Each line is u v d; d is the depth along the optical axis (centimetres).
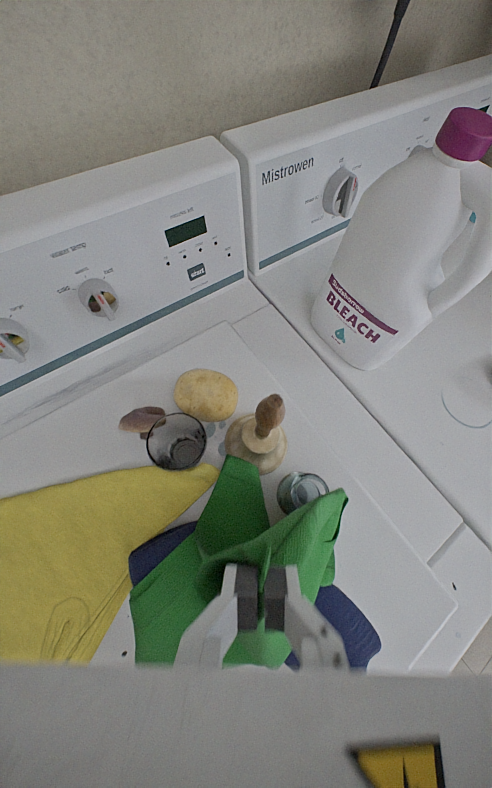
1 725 6.5
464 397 44.1
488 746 6.1
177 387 32.6
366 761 5.9
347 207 46.8
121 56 35.7
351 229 30.6
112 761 6.0
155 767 5.9
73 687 7.2
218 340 41.2
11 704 6.9
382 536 33.2
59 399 37.7
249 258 47.5
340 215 48.6
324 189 45.6
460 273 27.9
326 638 9.1
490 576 34.6
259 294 47.9
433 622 30.4
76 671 7.6
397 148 49.4
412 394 43.4
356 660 27.9
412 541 35.3
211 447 35.2
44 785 5.6
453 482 38.7
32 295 30.8
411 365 45.4
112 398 36.4
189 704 6.9
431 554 34.9
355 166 46.3
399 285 30.4
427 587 31.6
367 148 45.3
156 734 6.4
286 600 10.7
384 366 44.8
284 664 27.8
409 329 33.2
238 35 41.1
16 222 27.3
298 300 48.3
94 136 40.2
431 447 40.3
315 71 51.8
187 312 45.1
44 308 32.4
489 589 34.0
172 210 33.7
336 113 41.2
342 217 52.6
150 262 36.3
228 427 36.4
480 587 34.0
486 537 36.6
